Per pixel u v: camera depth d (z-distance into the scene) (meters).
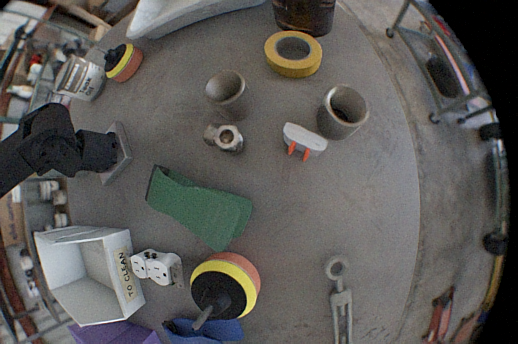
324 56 0.125
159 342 0.269
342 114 0.132
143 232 0.243
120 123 0.239
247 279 0.156
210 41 0.172
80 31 1.189
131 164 0.240
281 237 0.170
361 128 0.126
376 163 0.124
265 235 0.176
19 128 0.097
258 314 0.187
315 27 0.105
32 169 0.126
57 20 0.723
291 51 0.139
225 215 0.137
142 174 0.232
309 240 0.159
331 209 0.148
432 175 0.522
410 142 0.101
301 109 0.148
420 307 0.550
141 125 0.226
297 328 0.169
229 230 0.136
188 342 0.178
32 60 0.523
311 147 0.126
